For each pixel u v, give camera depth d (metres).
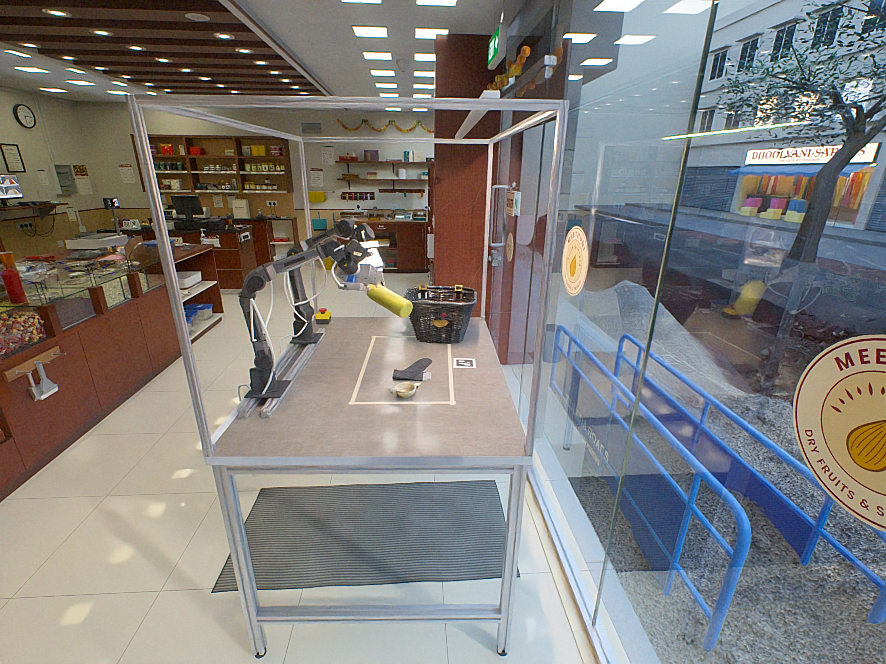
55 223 6.447
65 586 1.850
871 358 0.641
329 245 1.454
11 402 2.355
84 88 5.729
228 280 6.097
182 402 3.312
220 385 3.577
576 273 1.791
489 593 1.839
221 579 1.883
